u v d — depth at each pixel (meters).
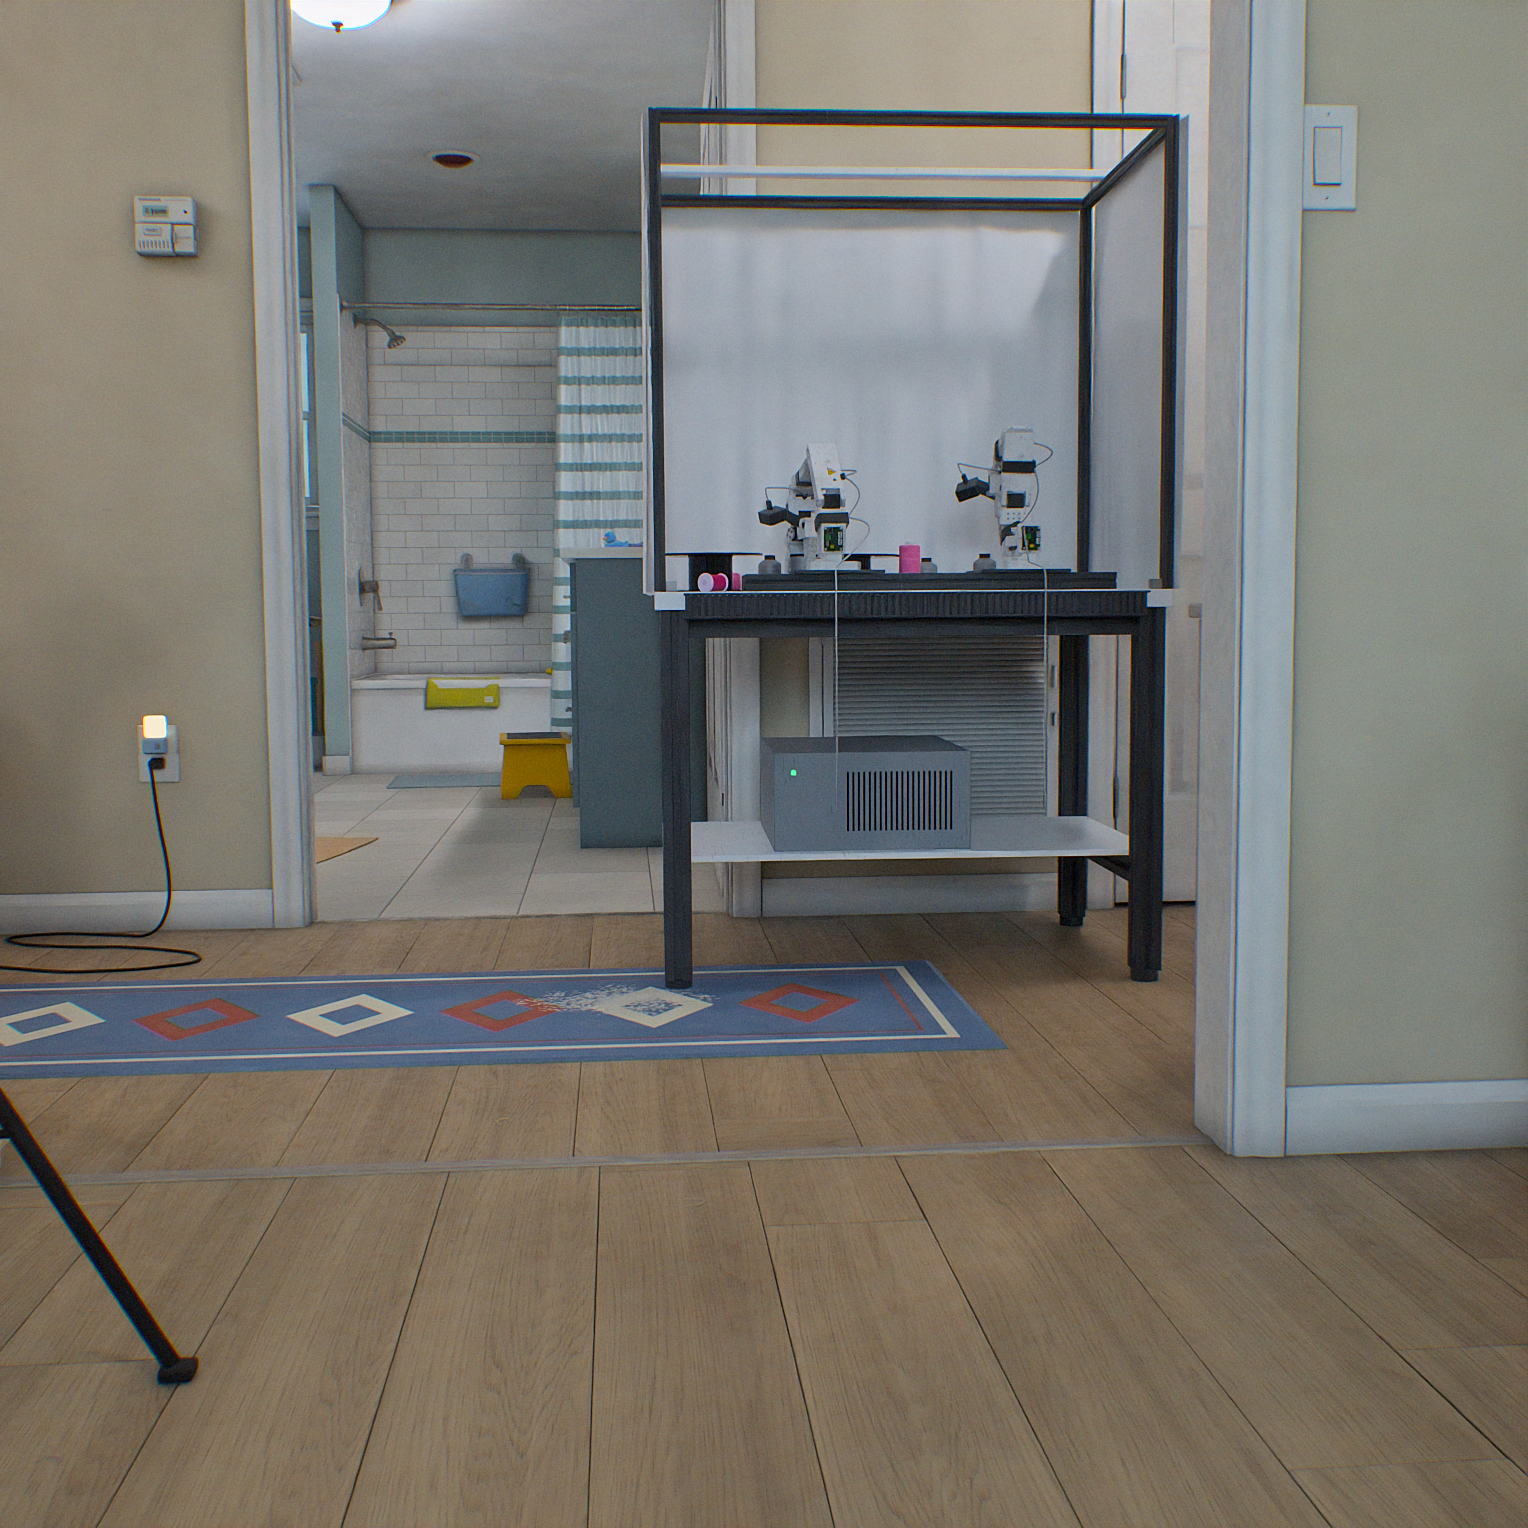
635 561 4.798
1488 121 2.004
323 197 6.951
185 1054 2.574
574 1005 2.879
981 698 3.753
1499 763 2.071
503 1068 2.502
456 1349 1.544
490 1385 1.471
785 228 3.510
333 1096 2.361
